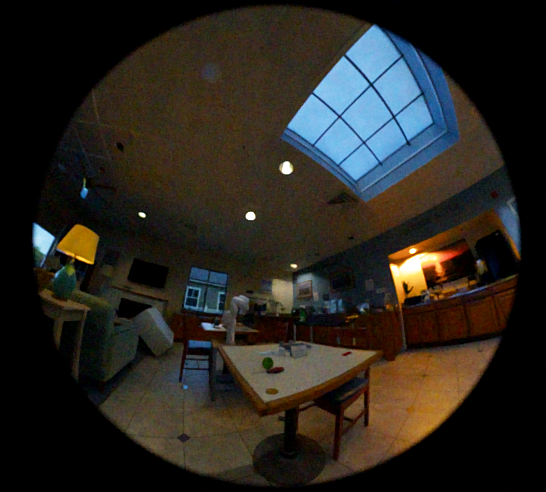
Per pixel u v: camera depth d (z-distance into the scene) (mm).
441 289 1724
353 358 547
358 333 938
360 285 3172
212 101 931
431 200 1814
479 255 1247
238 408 819
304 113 1519
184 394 843
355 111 1456
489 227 1128
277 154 1530
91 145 862
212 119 1101
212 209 2450
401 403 582
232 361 549
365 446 309
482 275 1029
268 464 271
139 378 798
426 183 1536
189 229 3105
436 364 901
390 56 578
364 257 3285
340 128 1728
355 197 2095
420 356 1305
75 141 673
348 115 1532
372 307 2423
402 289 2683
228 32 390
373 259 3047
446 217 1691
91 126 659
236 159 1583
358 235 3132
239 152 1497
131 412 359
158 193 1978
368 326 883
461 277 1548
